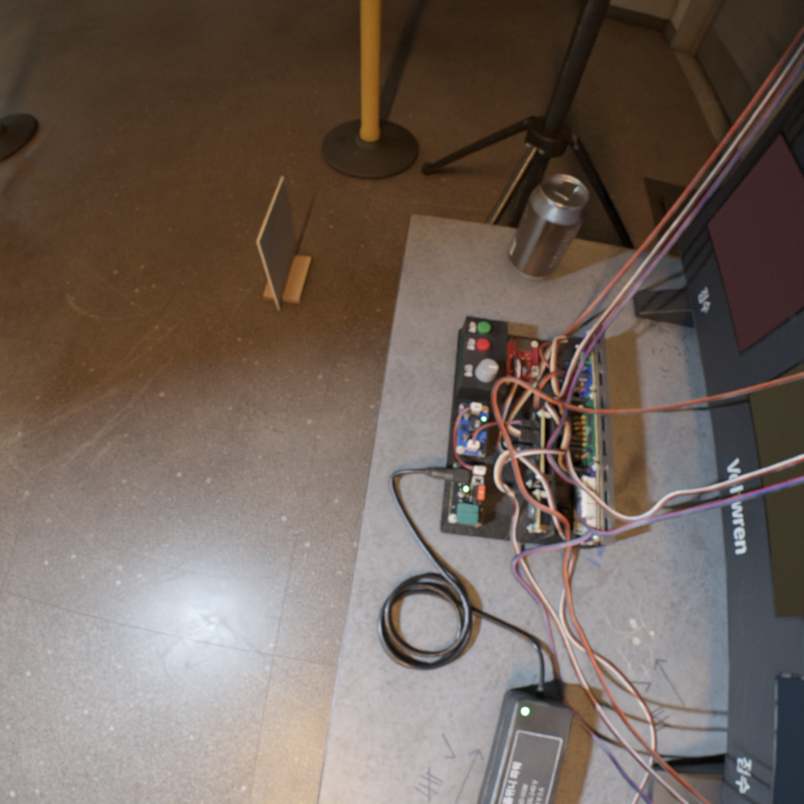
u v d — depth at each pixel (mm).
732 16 1466
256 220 1207
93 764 701
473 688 315
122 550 862
